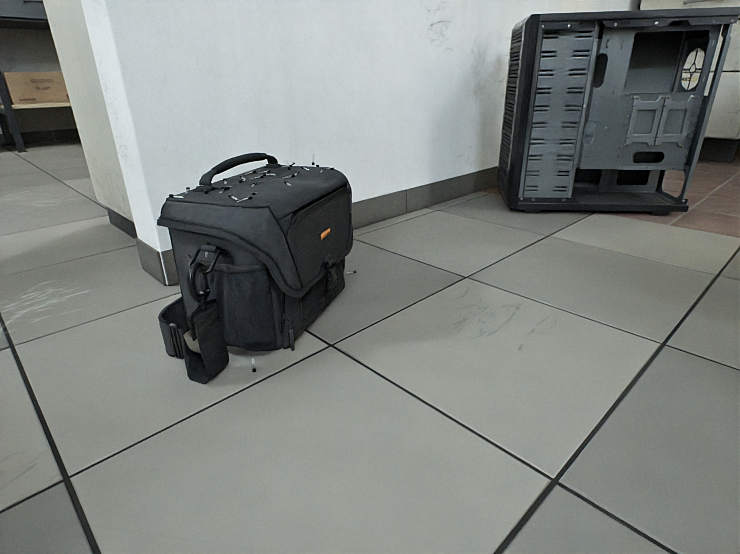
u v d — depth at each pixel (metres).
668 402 0.525
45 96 2.643
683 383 0.556
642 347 0.631
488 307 0.748
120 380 0.583
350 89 1.016
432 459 0.453
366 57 1.022
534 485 0.422
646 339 0.650
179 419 0.515
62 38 1.011
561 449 0.462
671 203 1.204
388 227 1.157
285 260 0.569
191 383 0.575
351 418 0.509
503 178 1.299
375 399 0.539
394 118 1.138
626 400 0.529
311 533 0.381
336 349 0.644
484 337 0.662
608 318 0.707
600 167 1.209
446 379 0.572
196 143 0.812
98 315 0.748
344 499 0.411
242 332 0.584
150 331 0.696
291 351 0.639
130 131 0.743
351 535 0.379
